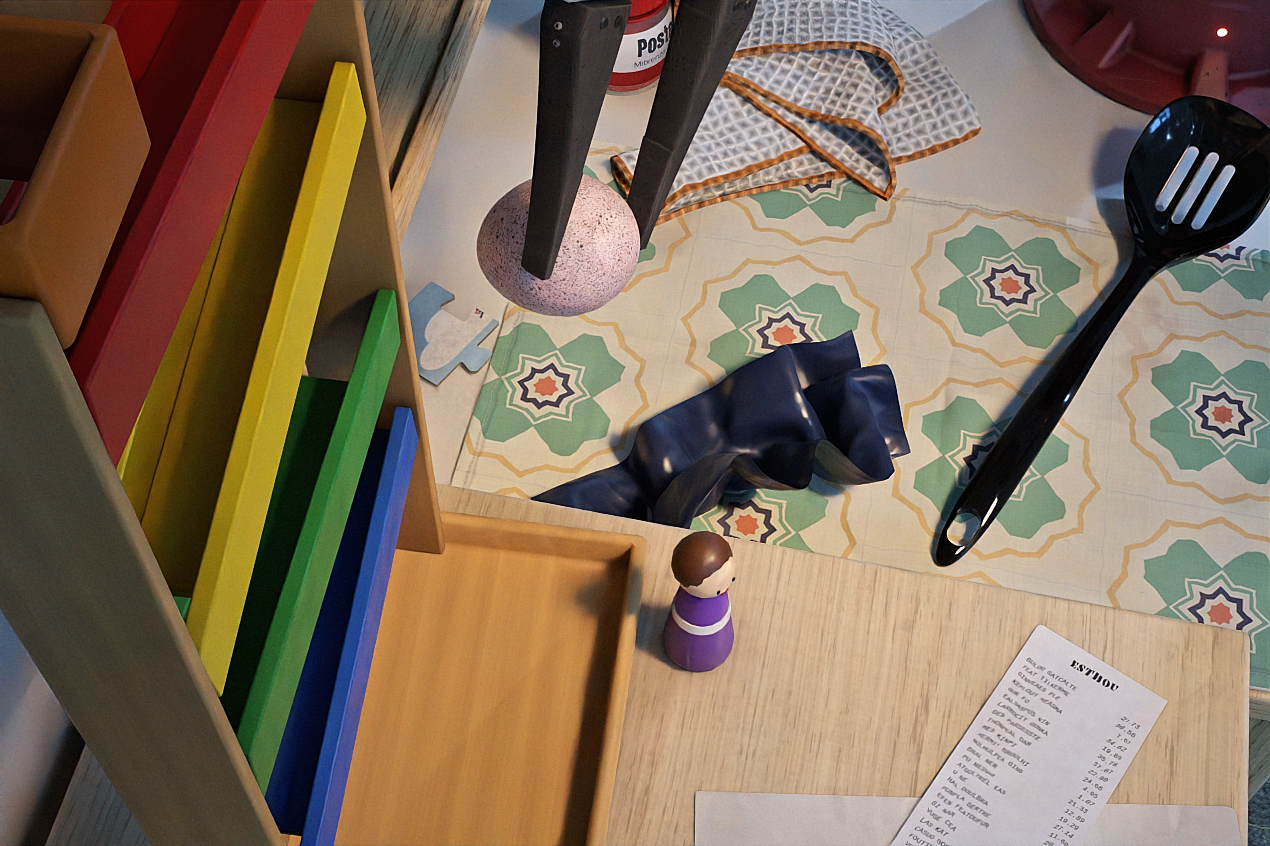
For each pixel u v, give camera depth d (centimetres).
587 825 63.5
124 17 37.2
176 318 34.2
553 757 65.0
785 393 81.3
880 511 81.5
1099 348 84.7
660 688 67.6
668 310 88.0
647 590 70.0
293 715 57.1
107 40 28.5
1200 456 83.5
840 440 81.5
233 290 45.2
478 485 81.8
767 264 89.8
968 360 86.5
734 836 64.2
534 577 69.3
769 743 66.3
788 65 94.1
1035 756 66.1
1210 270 90.1
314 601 49.0
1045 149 94.8
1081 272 89.9
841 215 91.8
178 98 38.2
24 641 37.3
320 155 44.7
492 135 94.7
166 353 42.7
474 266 89.5
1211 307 88.7
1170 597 79.1
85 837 63.7
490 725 65.7
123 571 33.7
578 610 68.5
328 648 58.2
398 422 59.9
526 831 63.4
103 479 30.7
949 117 94.7
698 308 88.1
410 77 84.0
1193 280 89.7
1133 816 64.8
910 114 94.9
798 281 89.2
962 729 66.8
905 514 81.4
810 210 91.9
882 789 65.4
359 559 59.7
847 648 68.7
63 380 28.3
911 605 69.8
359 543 60.0
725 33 67.0
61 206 27.3
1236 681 68.1
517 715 66.0
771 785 65.4
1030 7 99.9
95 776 65.1
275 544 50.8
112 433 31.4
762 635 68.9
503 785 64.4
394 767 64.7
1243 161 89.7
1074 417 84.6
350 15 45.2
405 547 69.6
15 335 27.1
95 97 28.1
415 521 67.7
